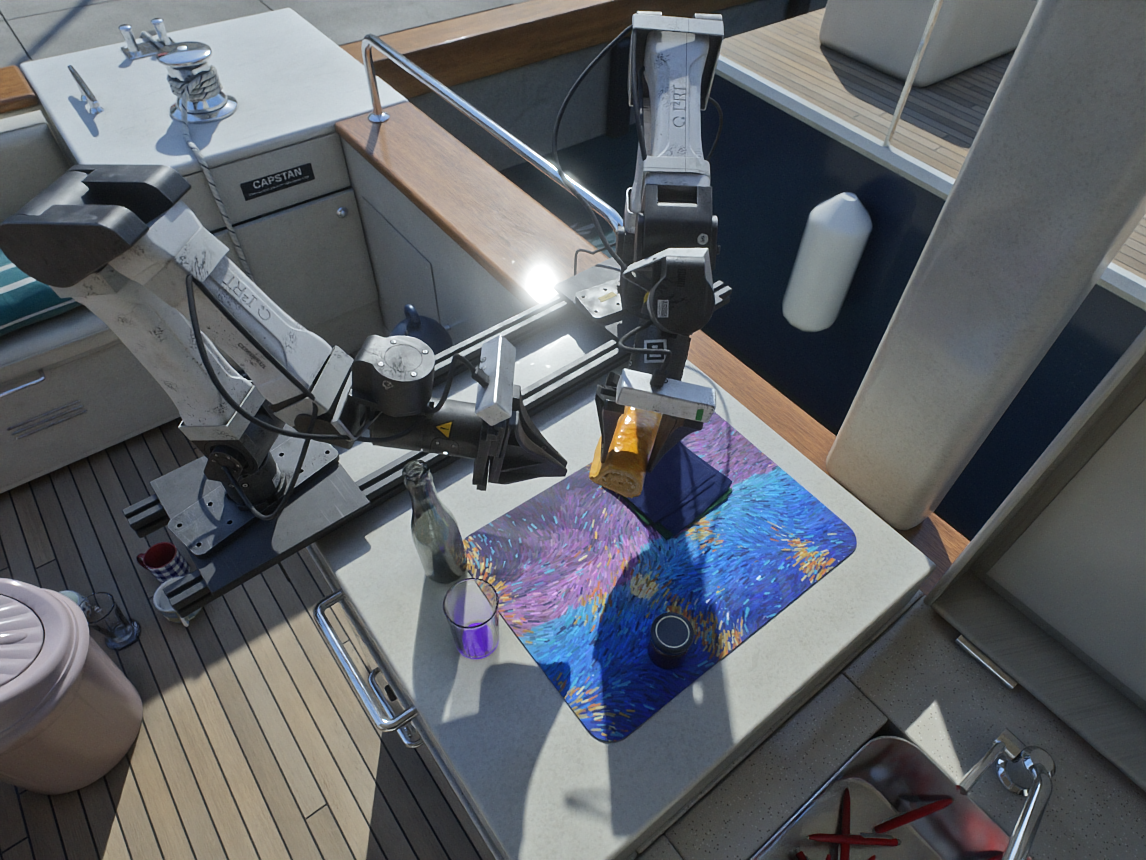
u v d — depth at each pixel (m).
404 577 0.858
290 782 1.629
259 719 1.716
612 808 0.704
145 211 0.603
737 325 3.894
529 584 0.856
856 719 0.868
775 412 1.327
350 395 0.672
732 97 3.103
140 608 1.887
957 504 3.202
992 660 0.907
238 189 1.935
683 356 0.732
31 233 0.561
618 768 0.728
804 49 3.241
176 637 1.839
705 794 0.811
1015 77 0.721
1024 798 0.817
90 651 1.497
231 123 1.947
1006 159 0.761
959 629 0.928
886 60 3.049
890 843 0.909
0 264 1.841
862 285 2.980
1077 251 0.749
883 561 0.896
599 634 0.818
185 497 0.877
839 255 2.743
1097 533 0.794
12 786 1.603
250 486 0.830
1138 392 0.690
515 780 0.717
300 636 1.853
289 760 1.659
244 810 1.589
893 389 1.020
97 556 1.981
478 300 1.764
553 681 0.781
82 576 1.940
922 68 2.951
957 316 0.889
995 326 0.855
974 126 2.817
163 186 0.587
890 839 0.912
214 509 0.855
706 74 0.810
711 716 0.765
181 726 1.699
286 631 1.860
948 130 2.788
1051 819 0.804
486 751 0.734
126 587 1.924
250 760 1.656
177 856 1.527
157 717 1.710
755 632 0.828
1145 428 0.699
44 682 1.347
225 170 1.883
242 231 1.993
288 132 1.929
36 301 1.829
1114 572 0.800
